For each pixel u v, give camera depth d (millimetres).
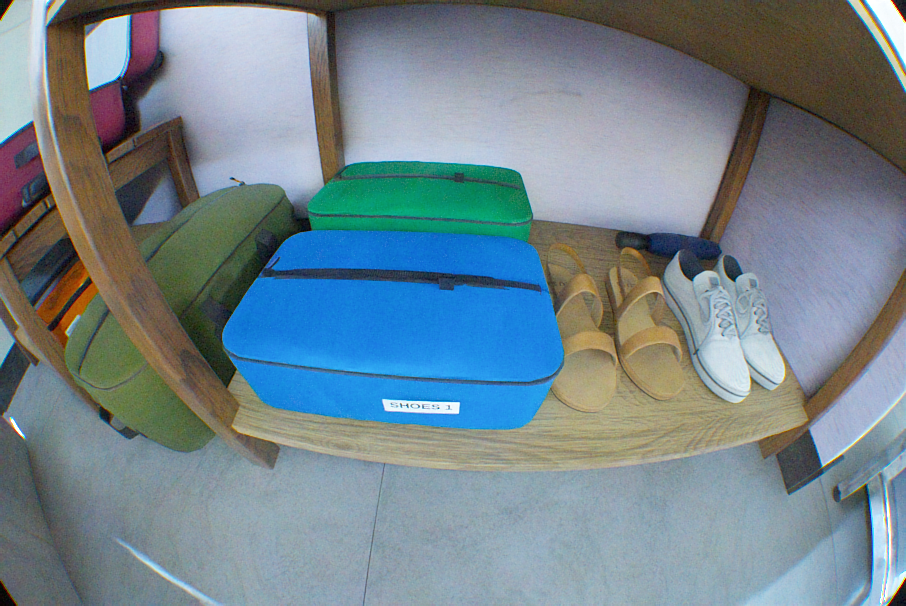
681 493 360
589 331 357
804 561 180
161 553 237
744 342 374
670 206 636
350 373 253
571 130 556
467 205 423
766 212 459
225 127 557
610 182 620
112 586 144
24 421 247
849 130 162
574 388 345
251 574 264
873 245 183
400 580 294
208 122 542
